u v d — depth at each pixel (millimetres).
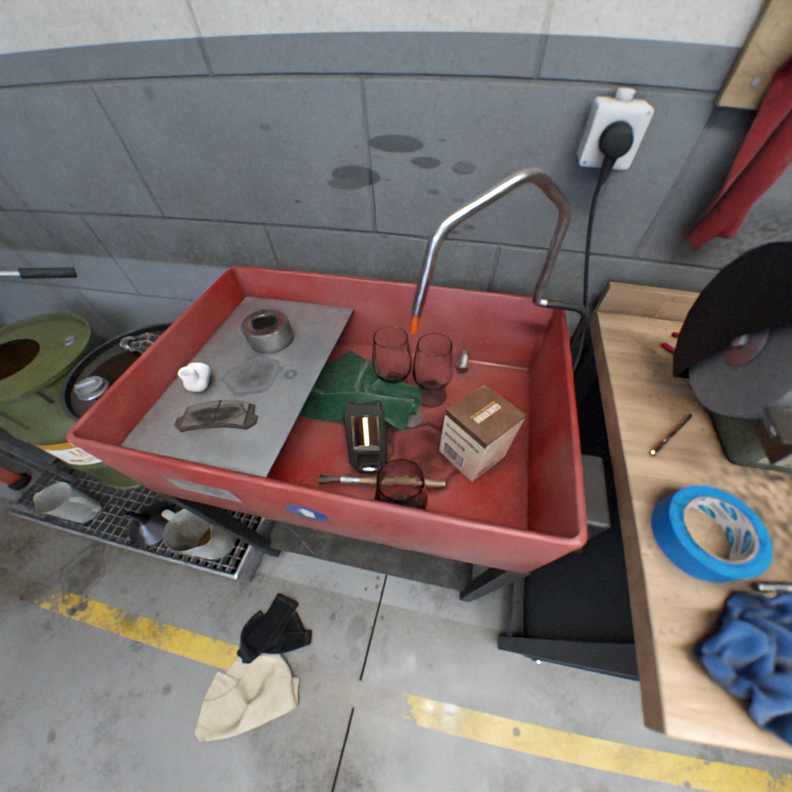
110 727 927
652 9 366
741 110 417
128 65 519
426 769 874
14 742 897
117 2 454
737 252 560
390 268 743
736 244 551
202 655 1041
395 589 1155
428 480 637
